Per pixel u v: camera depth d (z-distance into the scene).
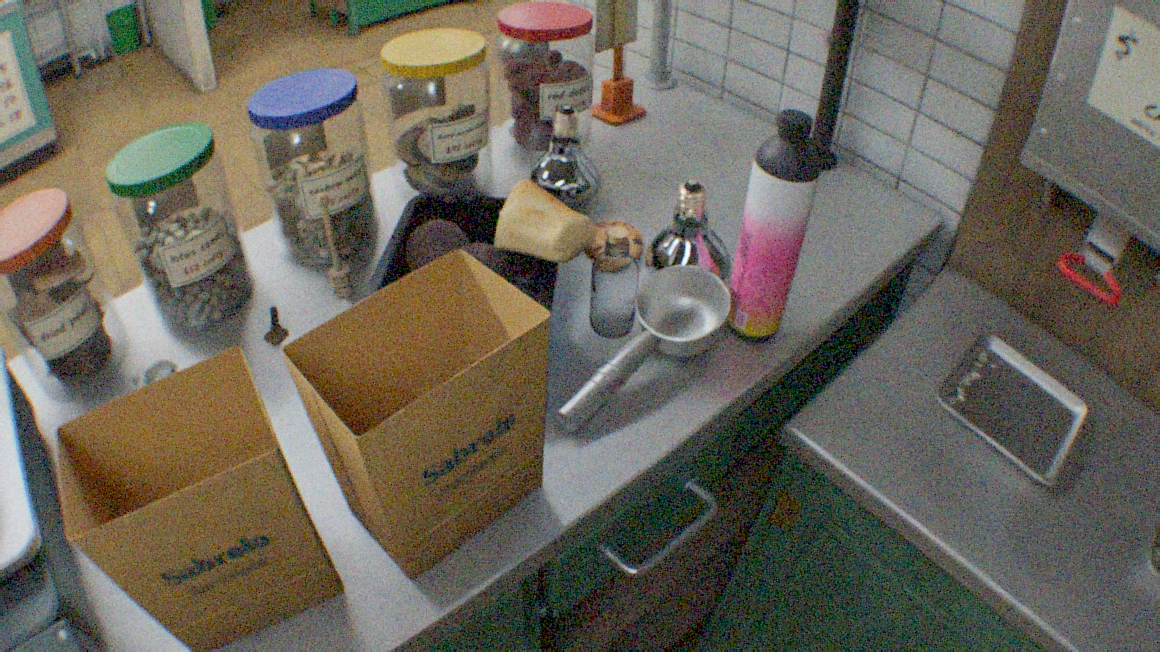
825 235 0.745
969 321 0.709
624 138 0.886
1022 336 0.693
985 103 0.680
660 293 0.627
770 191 0.518
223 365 0.375
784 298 0.592
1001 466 0.563
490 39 3.386
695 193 0.604
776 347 0.617
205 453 0.401
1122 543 0.486
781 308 0.599
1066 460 0.544
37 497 0.398
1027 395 0.625
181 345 0.603
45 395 0.547
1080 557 0.483
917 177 0.806
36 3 3.207
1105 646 0.415
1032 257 0.679
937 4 0.666
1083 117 0.411
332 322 0.394
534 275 0.678
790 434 0.602
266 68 3.218
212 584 0.351
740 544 1.286
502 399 0.406
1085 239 0.485
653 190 0.796
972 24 0.643
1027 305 0.709
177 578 0.332
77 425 0.331
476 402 0.389
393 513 0.387
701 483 0.632
